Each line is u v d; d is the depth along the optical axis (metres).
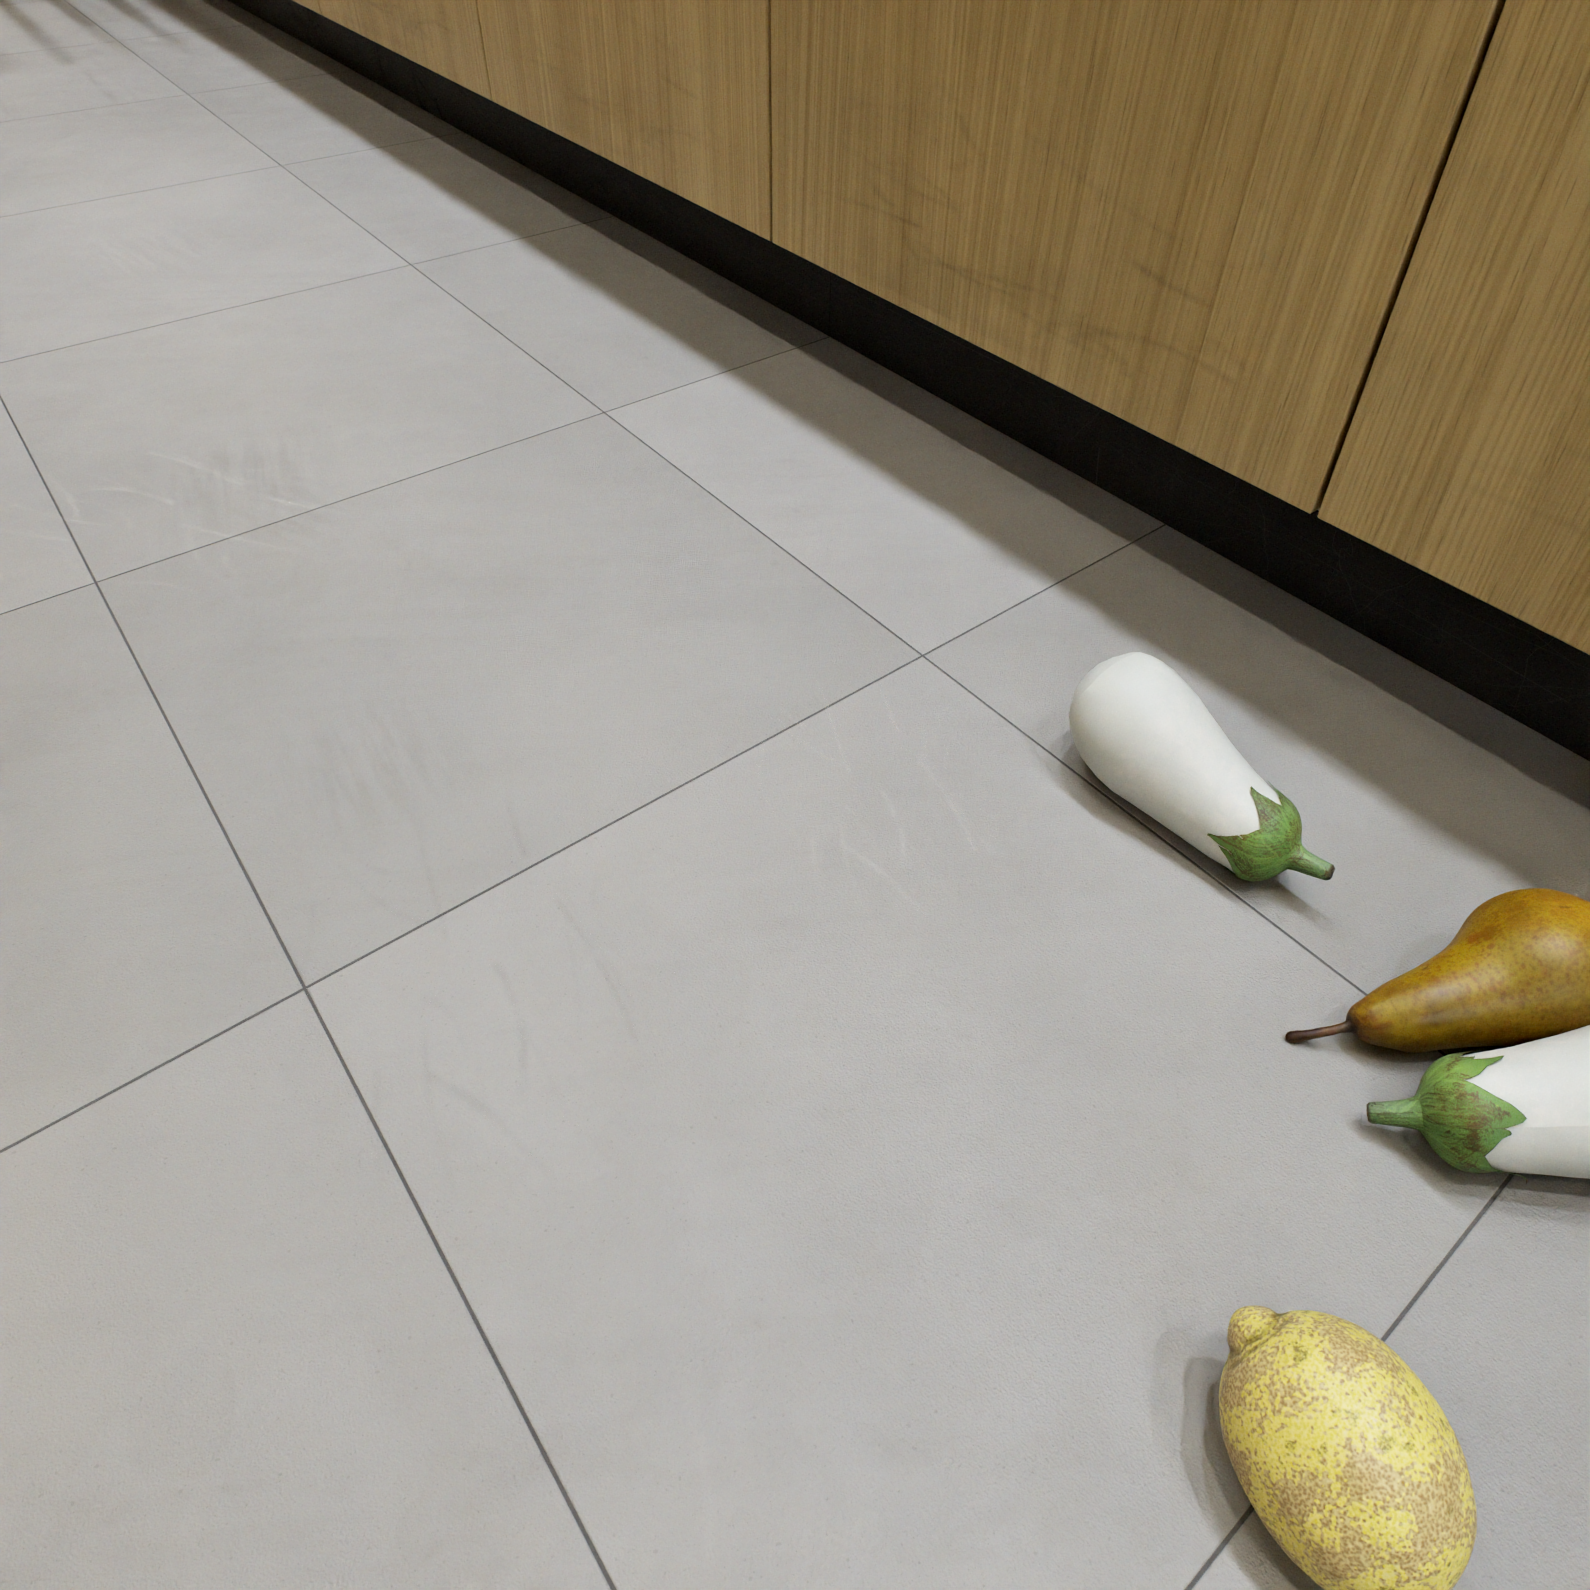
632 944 0.589
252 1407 0.428
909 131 0.844
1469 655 0.735
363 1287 0.461
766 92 0.957
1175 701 0.622
